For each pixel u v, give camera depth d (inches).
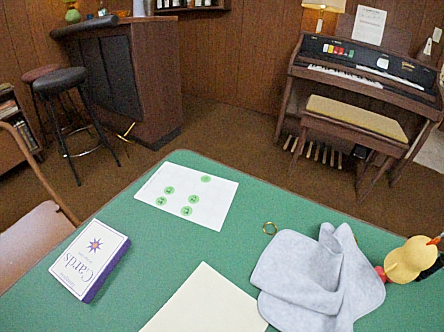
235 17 70.37
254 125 77.21
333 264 6.79
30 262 15.25
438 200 42.94
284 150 63.60
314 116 39.35
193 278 7.77
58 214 20.78
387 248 8.54
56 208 20.65
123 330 5.92
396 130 33.30
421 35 38.62
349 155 62.20
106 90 55.14
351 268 7.83
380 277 6.94
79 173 51.79
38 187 46.01
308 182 51.38
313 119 40.17
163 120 59.32
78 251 7.82
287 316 6.45
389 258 6.57
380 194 46.96
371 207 43.43
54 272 6.78
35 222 19.32
